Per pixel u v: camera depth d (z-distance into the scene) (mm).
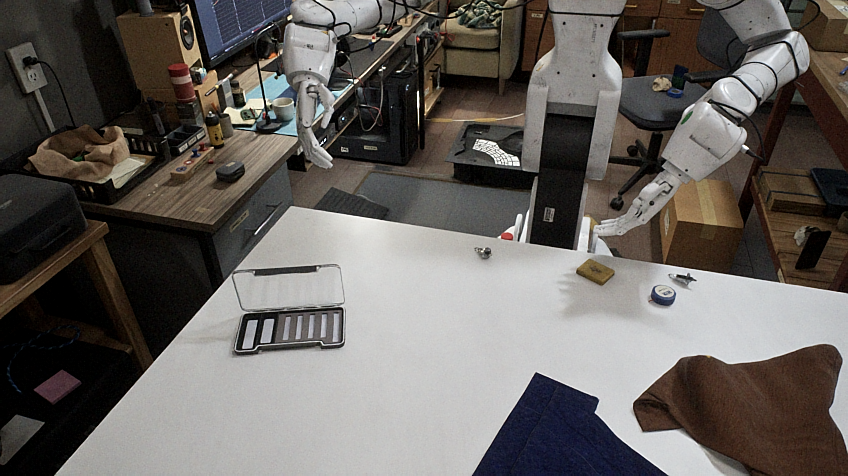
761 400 871
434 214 2736
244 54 2344
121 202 1462
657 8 3449
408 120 2982
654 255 2456
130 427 873
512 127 3179
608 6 1146
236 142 1721
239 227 1582
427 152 3240
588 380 930
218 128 1663
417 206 2795
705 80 2297
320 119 1852
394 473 805
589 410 861
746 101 1030
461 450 832
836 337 996
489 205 2791
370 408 894
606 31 1179
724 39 2567
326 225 1296
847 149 1614
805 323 1024
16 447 1313
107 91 1851
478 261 1182
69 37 1687
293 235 1267
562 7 1172
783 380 900
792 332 1007
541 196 1436
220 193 1488
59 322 1640
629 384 922
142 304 1698
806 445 809
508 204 2795
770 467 783
